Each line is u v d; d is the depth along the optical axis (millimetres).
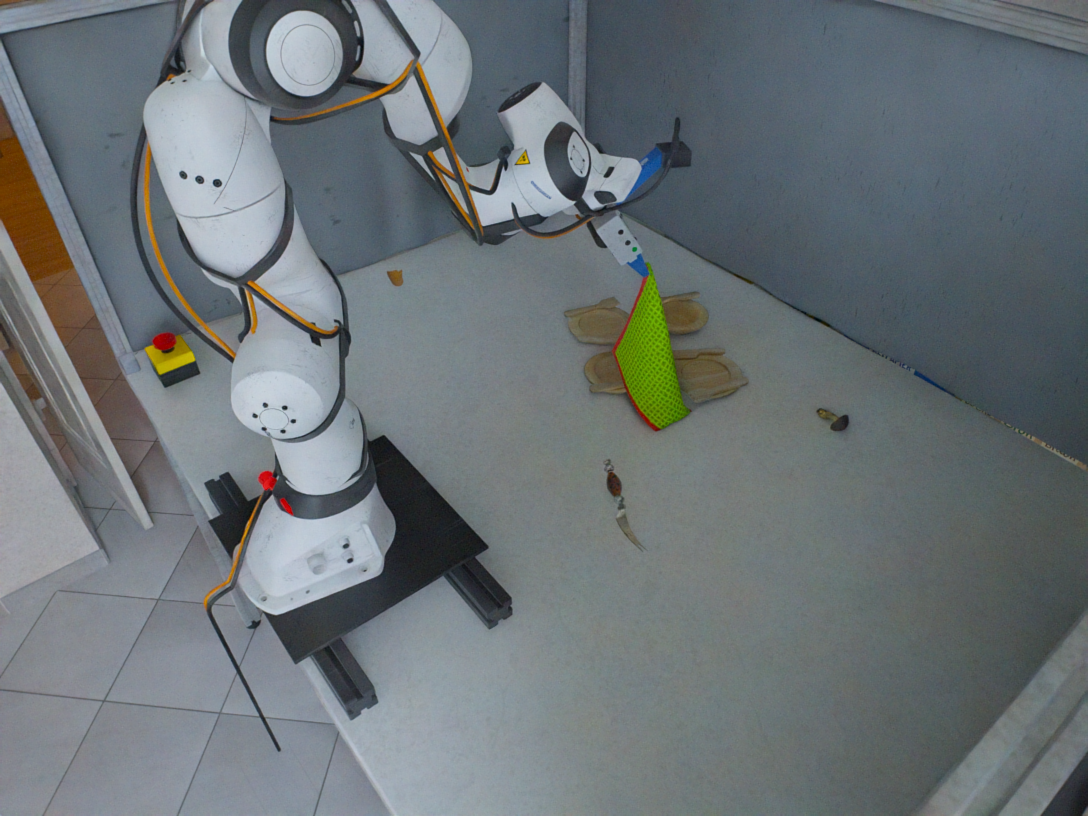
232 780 1759
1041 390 1282
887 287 1430
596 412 1383
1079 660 317
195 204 725
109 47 1235
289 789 1744
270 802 1722
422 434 1343
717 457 1297
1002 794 283
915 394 1414
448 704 974
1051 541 1158
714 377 1446
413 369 1477
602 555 1147
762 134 1511
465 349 1523
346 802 1723
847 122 1355
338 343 889
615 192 1052
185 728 1851
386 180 1683
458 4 1569
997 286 1265
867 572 1120
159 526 2322
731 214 1658
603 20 1714
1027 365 1280
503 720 958
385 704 974
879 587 1100
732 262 1716
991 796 283
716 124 1585
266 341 816
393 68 775
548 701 976
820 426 1352
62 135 1252
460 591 1083
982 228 1251
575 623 1061
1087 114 1059
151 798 1727
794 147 1467
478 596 1046
